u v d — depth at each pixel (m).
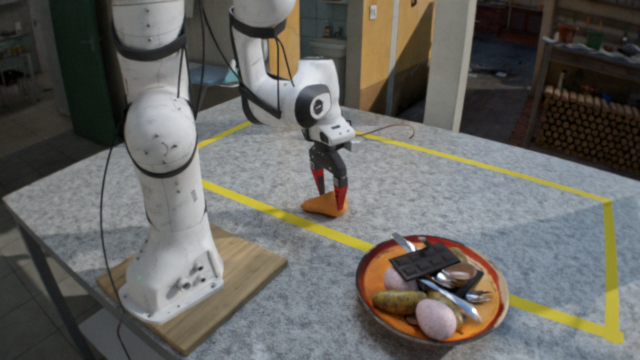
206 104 2.759
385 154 1.335
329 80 0.812
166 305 0.688
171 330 0.654
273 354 0.639
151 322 0.663
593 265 0.814
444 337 0.593
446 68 1.571
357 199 1.080
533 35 11.464
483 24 10.439
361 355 0.638
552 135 3.176
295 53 2.453
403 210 1.033
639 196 1.089
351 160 1.292
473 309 0.649
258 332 0.681
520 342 0.644
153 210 0.662
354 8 3.044
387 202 1.067
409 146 1.396
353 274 0.818
